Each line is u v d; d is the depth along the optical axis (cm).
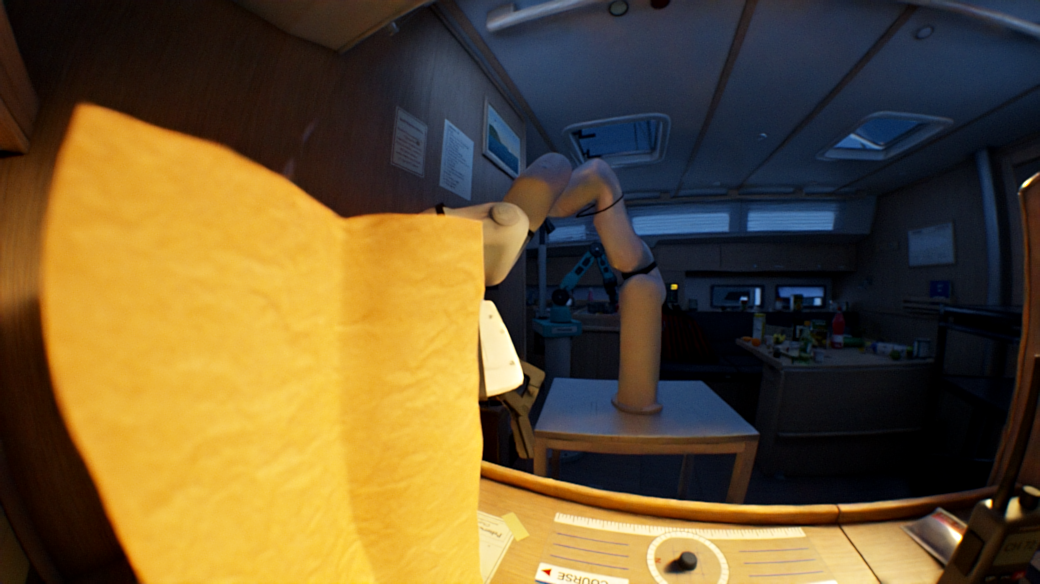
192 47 16.7
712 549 21.4
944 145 66.7
